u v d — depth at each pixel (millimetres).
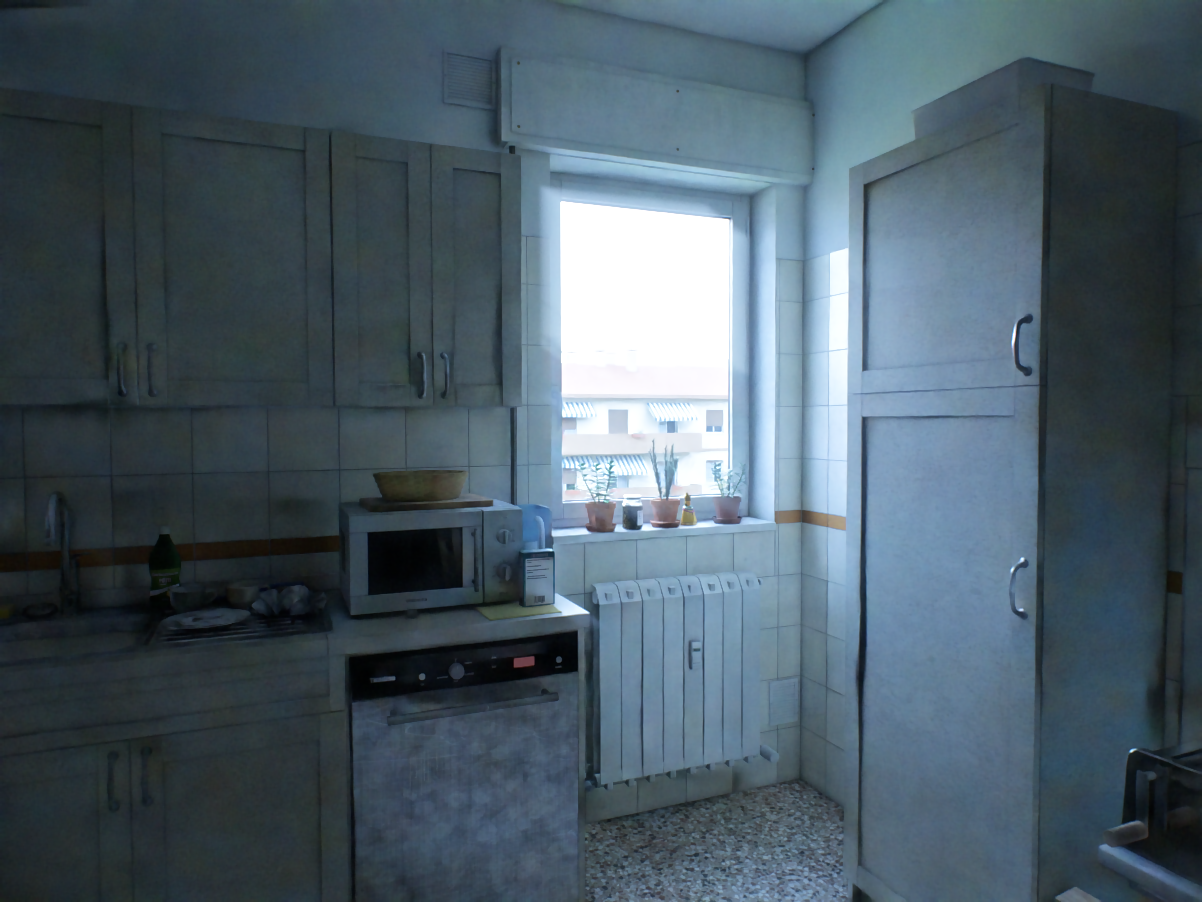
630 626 2699
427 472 2358
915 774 1992
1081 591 1708
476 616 2069
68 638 2017
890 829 2077
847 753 2216
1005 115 1708
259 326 2021
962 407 1827
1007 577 1732
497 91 2564
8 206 1812
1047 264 1639
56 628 2027
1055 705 1689
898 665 2040
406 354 2163
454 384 2208
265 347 2028
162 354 1933
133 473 2208
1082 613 1712
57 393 1853
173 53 2217
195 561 2274
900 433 2020
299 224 2049
